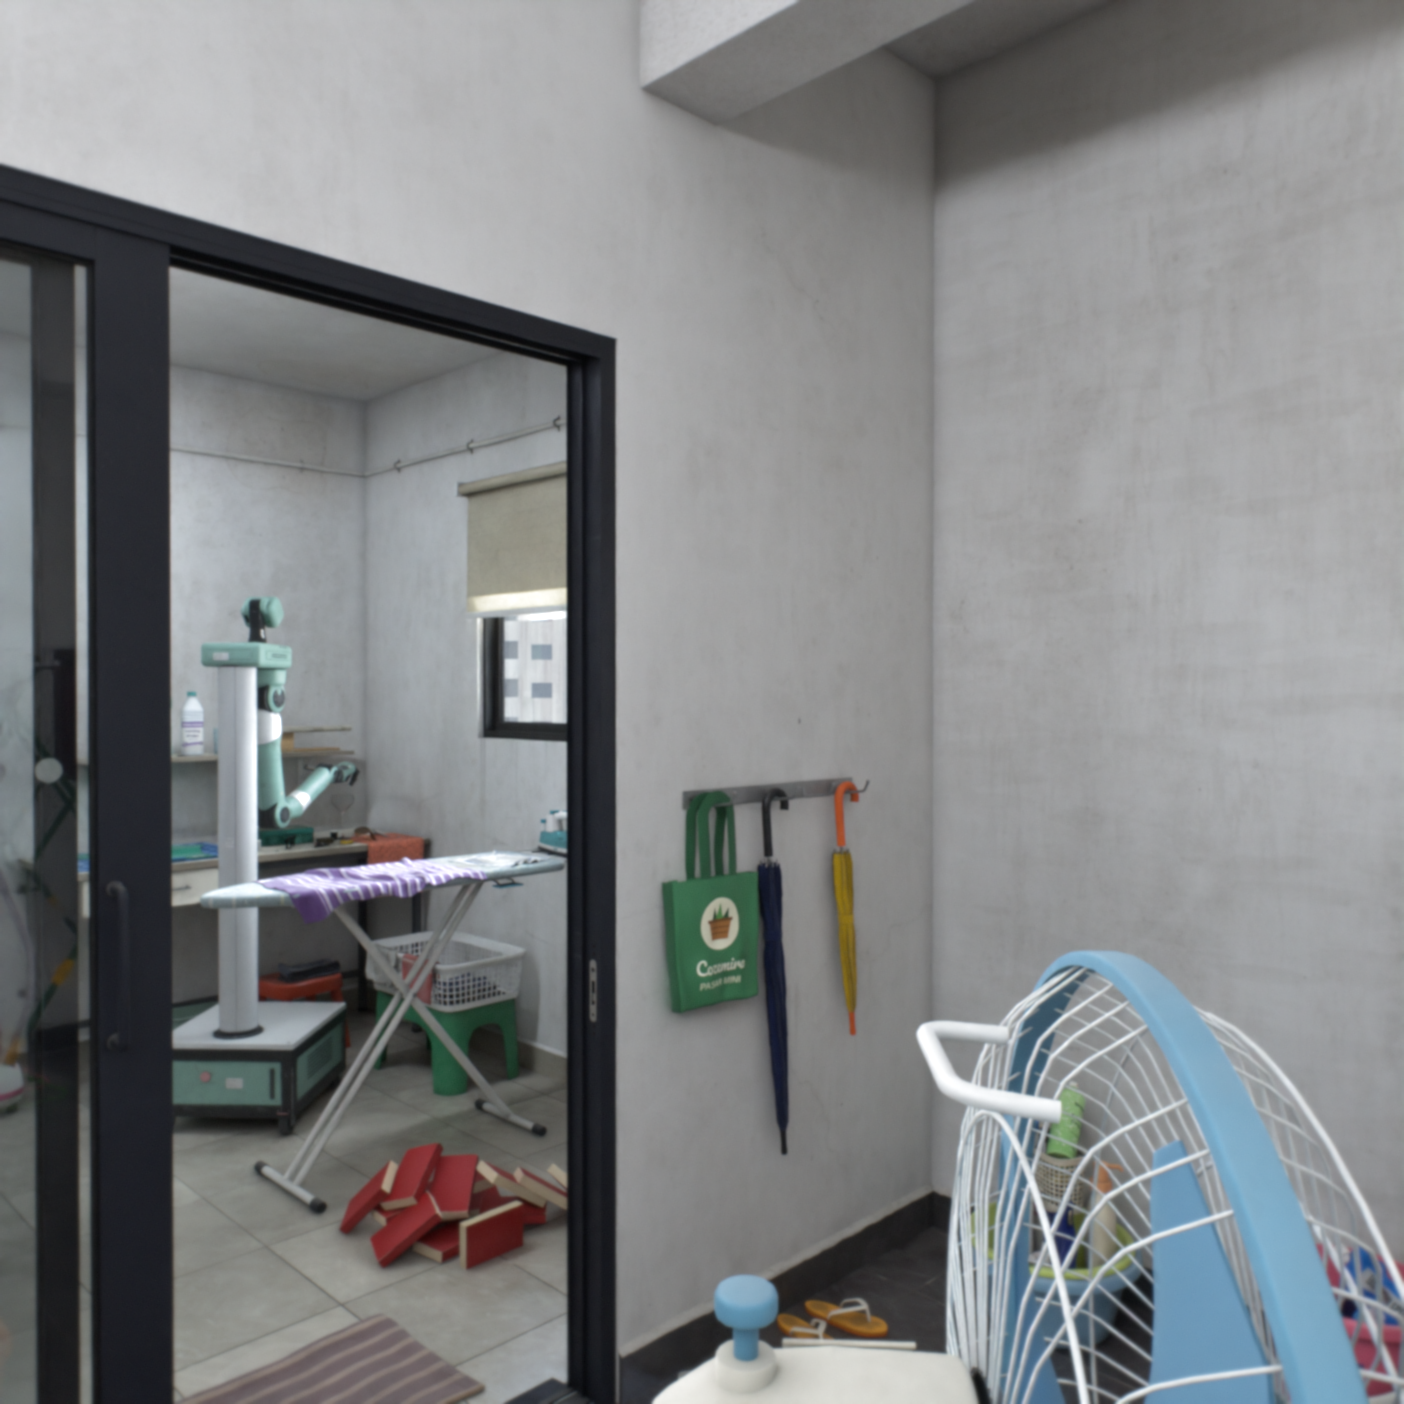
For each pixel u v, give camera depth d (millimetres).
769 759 2638
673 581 2421
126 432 1667
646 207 2360
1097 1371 2439
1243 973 2536
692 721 2464
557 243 2200
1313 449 2428
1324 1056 2421
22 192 1565
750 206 2579
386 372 4754
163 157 1690
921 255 3048
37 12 1572
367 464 5236
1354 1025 2381
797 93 2690
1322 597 2418
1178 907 2637
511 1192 3049
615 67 2298
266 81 1798
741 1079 2580
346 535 5192
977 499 3001
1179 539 2629
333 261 1884
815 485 2747
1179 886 2635
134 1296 1684
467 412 4663
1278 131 2473
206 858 4244
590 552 2310
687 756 2454
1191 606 2611
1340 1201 2402
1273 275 2482
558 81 2199
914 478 3033
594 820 2307
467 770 4681
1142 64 2683
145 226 1678
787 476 2675
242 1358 2485
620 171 2310
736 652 2558
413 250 1982
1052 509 2851
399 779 5057
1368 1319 379
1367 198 2353
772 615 2642
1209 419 2580
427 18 1998
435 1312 2669
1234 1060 2551
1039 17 2791
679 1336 2436
